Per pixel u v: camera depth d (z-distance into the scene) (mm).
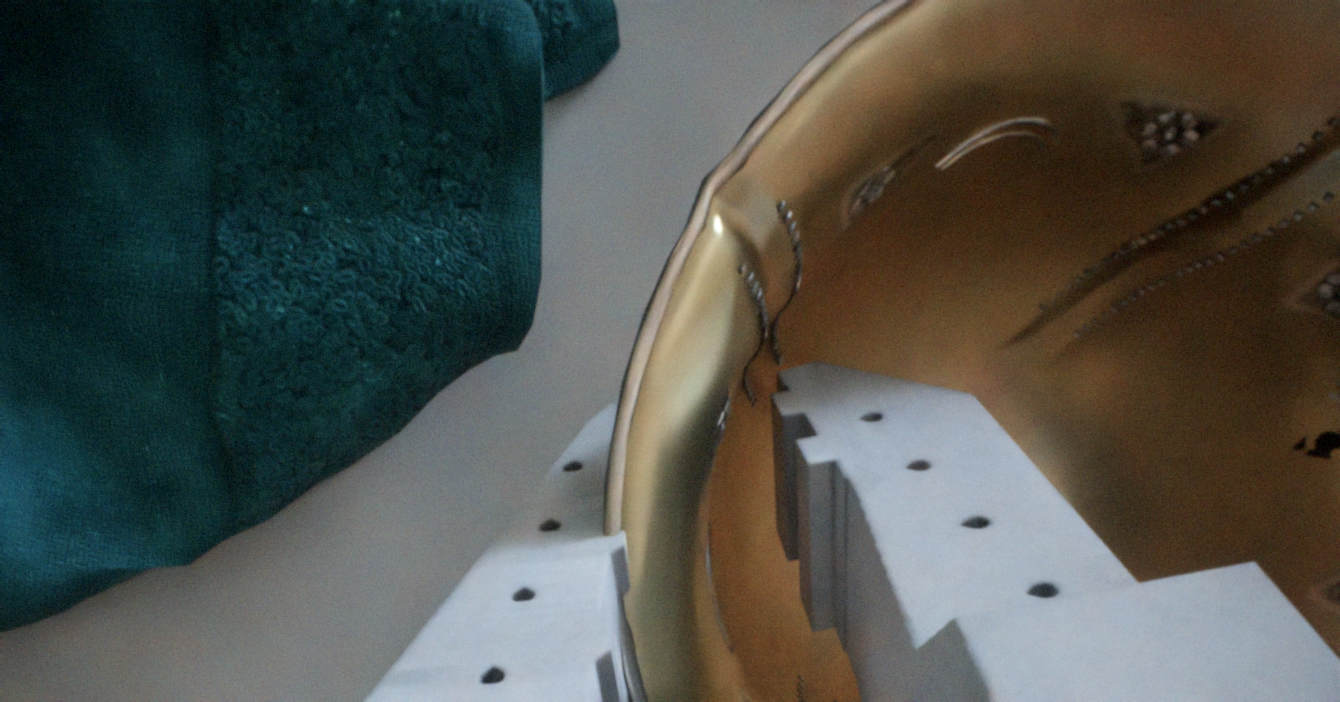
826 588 111
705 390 102
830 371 115
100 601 173
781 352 136
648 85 174
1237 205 119
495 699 83
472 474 179
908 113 102
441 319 155
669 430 99
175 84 147
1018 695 62
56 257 150
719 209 96
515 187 154
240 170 151
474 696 84
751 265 100
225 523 163
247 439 158
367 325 153
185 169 150
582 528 100
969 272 140
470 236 154
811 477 102
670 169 176
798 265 106
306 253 151
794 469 113
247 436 157
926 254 136
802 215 101
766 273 105
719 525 140
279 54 146
